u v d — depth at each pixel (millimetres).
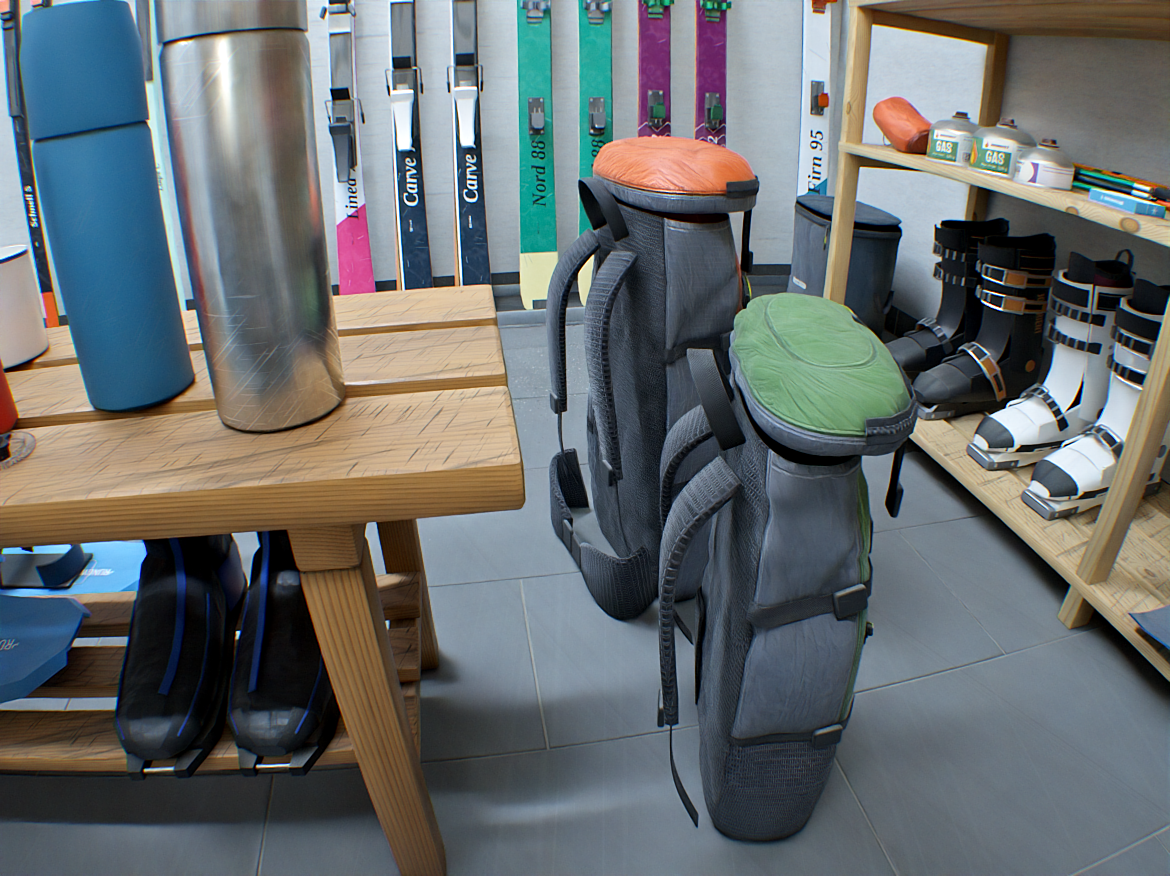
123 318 398
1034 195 881
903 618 921
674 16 1899
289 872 574
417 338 548
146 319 410
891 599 957
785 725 553
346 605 416
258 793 649
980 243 1283
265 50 313
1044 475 996
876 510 1161
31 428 402
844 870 597
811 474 456
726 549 574
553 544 1069
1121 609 799
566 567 1021
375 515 375
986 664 836
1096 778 662
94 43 325
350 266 1891
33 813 575
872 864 601
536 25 1753
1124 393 954
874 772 700
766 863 609
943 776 688
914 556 1046
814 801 600
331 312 413
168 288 425
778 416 445
